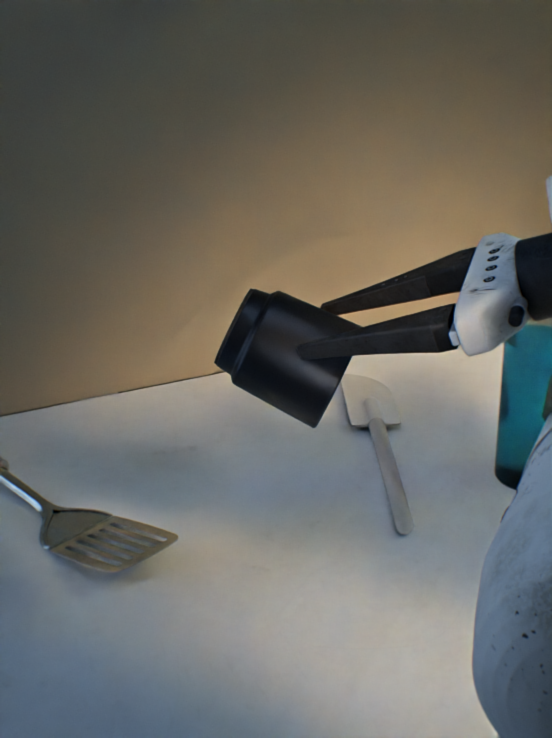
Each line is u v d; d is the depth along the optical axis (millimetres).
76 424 1324
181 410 1347
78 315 1328
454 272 966
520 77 1408
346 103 1342
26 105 1217
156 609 1054
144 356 1377
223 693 964
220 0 1246
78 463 1257
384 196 1406
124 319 1349
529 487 476
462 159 1424
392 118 1370
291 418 1328
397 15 1322
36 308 1307
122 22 1219
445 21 1346
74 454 1272
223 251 1360
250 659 998
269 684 972
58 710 951
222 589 1076
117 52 1229
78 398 1368
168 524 1162
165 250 1334
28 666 994
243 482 1222
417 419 1322
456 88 1384
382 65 1339
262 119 1314
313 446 1278
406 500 1166
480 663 439
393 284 984
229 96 1290
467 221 1460
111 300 1335
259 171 1337
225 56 1271
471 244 1475
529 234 1500
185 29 1245
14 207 1254
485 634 435
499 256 926
